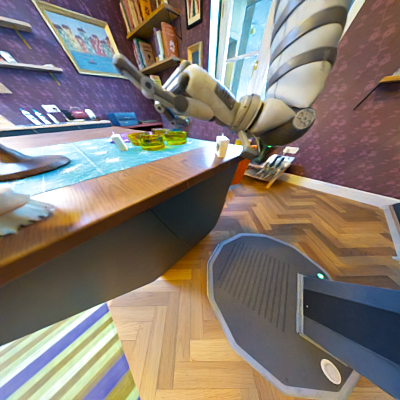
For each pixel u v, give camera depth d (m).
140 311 0.585
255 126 0.170
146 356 0.477
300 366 0.330
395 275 0.673
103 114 1.690
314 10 0.114
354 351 0.259
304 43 0.126
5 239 0.095
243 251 0.600
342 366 0.328
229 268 0.537
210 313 0.571
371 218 1.010
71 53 1.222
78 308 0.227
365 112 0.819
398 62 0.646
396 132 0.797
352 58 0.717
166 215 0.227
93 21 1.186
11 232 0.097
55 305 0.171
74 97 1.420
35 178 0.185
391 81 0.658
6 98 1.148
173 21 1.138
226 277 0.510
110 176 0.184
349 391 0.301
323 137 1.039
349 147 0.982
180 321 0.553
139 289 0.657
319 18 0.114
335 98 0.857
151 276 0.495
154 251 0.315
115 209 0.121
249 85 1.203
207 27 1.020
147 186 0.156
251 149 0.173
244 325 0.396
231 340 0.372
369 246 0.813
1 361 0.475
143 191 0.146
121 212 0.123
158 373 0.445
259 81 1.142
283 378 0.317
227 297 0.456
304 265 0.538
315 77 0.135
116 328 0.541
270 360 0.340
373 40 0.647
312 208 1.129
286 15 0.126
